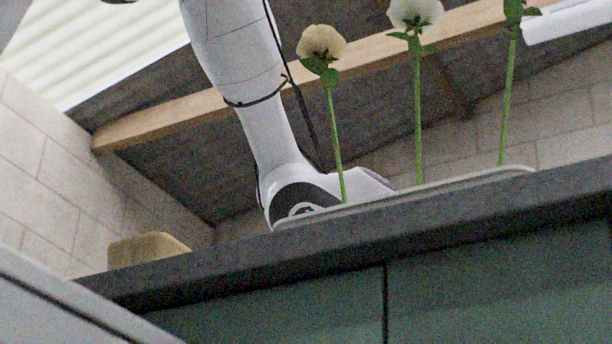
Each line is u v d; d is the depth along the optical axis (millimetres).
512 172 830
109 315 575
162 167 4253
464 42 3215
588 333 713
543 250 767
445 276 802
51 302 545
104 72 3719
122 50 3650
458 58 3959
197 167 4284
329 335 832
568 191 742
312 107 4084
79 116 3902
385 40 3343
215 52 1143
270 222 1215
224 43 1135
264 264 867
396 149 4289
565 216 762
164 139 4103
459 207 787
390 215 819
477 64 4019
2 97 3530
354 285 845
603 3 2917
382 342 803
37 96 3704
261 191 1298
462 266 798
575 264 746
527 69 4085
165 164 4223
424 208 805
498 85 4133
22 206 3489
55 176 3688
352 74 3396
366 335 813
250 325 883
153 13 3522
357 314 828
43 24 3494
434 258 816
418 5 1067
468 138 4112
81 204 3786
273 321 872
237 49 1138
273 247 870
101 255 3822
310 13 3629
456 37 3195
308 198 1195
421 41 3251
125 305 962
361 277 846
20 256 526
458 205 788
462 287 788
